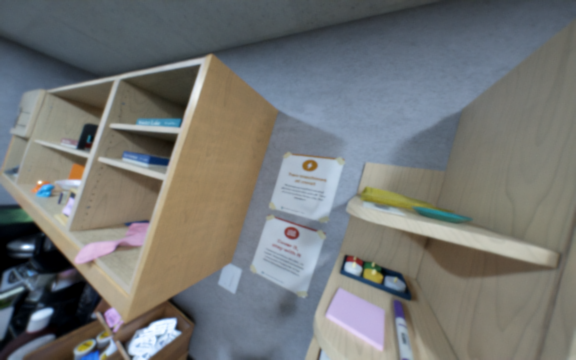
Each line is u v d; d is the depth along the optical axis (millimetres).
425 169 442
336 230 520
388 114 509
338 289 318
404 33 524
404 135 483
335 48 613
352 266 397
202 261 523
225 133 474
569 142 170
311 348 369
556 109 193
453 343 242
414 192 444
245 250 642
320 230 538
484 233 185
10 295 738
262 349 559
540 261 154
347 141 546
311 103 620
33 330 548
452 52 466
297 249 560
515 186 216
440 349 235
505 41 424
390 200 344
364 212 224
